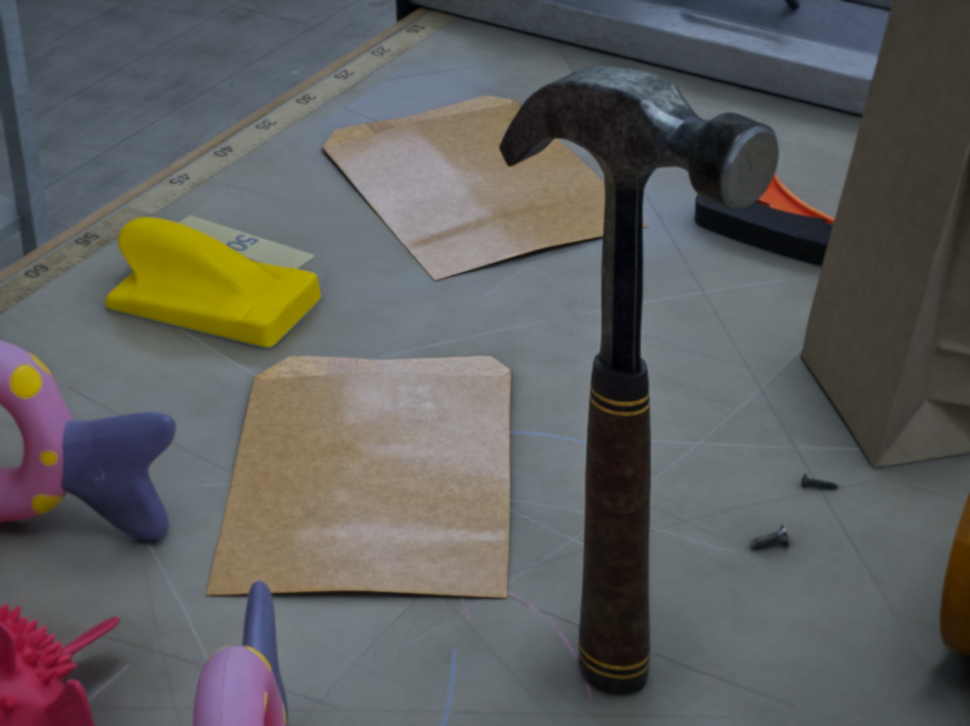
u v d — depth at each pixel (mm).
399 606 1103
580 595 1108
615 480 971
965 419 1199
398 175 1491
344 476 1190
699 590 1109
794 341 1310
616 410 952
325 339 1322
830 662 1060
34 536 1159
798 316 1335
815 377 1276
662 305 1349
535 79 1631
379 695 1046
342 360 1298
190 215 1459
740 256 1399
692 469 1200
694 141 842
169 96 3663
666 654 1067
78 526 1166
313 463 1202
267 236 1433
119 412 1259
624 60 1656
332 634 1085
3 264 3188
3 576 1130
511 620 1092
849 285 1223
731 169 831
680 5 1684
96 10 3978
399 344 1316
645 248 1410
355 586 1109
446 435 1220
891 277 1172
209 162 1524
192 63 3774
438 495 1175
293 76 3721
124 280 1365
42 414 1112
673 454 1212
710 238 1420
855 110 1564
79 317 1350
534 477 1196
